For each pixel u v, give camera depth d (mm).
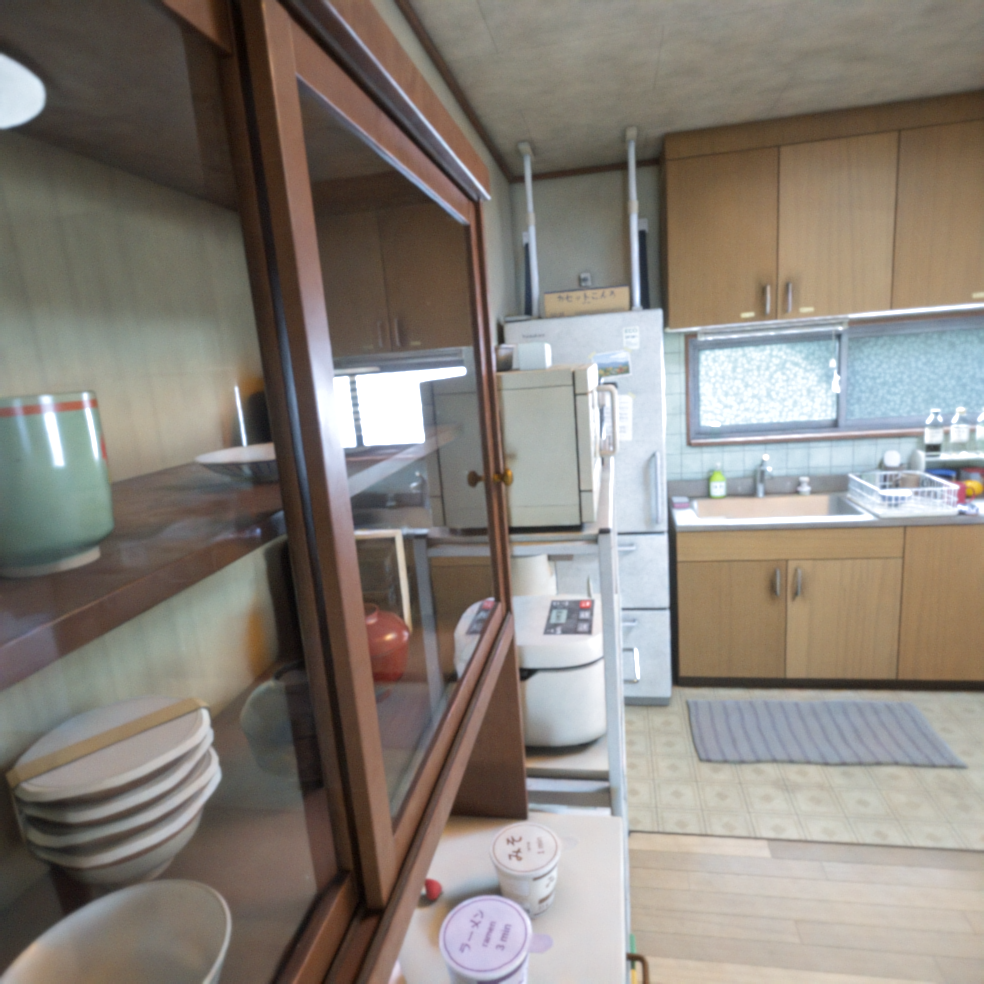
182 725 494
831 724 2633
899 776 2306
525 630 1188
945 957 1635
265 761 556
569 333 2559
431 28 1669
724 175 2636
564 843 854
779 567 2764
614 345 2539
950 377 3045
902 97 2443
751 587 2804
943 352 3027
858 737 2534
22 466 286
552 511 1031
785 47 1941
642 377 2547
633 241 2700
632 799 2296
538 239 3164
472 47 1788
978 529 2595
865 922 1749
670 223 2710
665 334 3153
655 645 2780
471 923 711
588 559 2748
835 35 1888
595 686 1151
